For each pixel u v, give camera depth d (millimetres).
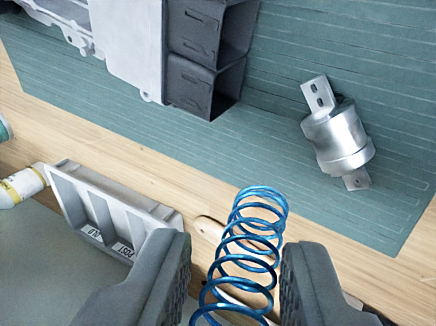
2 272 457
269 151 224
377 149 182
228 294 356
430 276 213
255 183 247
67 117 351
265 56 188
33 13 267
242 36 180
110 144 335
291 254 80
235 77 196
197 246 352
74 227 453
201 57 161
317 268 74
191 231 342
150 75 186
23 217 532
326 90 162
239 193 114
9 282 446
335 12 158
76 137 365
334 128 158
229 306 75
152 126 278
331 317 60
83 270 463
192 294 422
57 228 518
